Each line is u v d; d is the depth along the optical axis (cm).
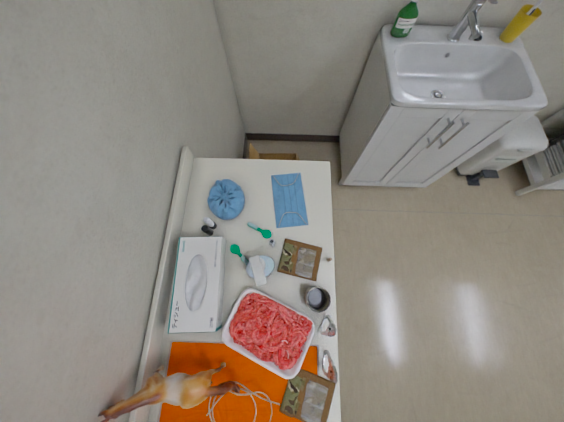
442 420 119.9
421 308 137.1
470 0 86.0
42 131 28.0
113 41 38.8
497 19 91.7
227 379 52.2
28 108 26.3
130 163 44.1
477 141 103.7
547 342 131.8
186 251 56.3
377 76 97.3
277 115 148.6
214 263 55.4
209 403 50.5
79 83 32.7
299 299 57.8
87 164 34.5
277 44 104.3
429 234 151.7
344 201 158.7
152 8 49.6
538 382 125.6
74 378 33.4
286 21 95.0
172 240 58.0
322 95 131.8
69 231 31.9
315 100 135.5
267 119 152.5
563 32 95.5
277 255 61.3
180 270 54.8
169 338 54.8
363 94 114.5
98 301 37.4
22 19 25.4
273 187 67.4
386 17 92.4
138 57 45.5
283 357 50.9
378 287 140.8
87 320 35.4
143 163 48.2
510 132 128.3
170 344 54.4
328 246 62.1
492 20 92.2
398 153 115.0
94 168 35.8
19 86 25.4
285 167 69.8
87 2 33.6
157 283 53.1
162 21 53.7
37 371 28.3
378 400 122.5
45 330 29.1
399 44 90.1
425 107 82.6
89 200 35.1
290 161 70.4
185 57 66.3
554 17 90.3
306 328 53.3
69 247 32.0
